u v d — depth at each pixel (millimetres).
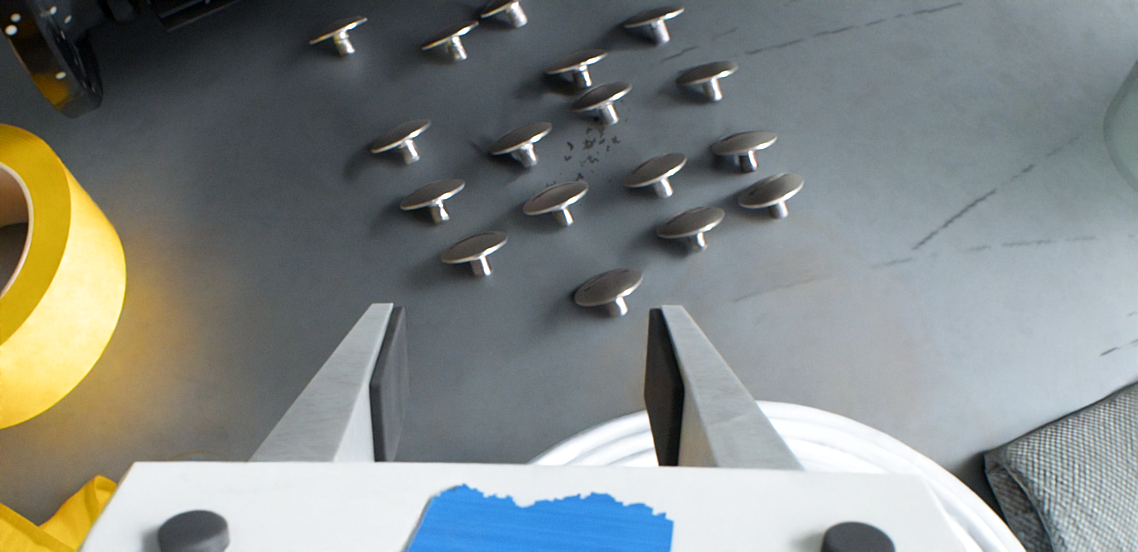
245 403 315
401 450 303
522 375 301
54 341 303
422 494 90
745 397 136
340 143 330
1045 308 277
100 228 316
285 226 326
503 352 304
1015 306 279
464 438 300
